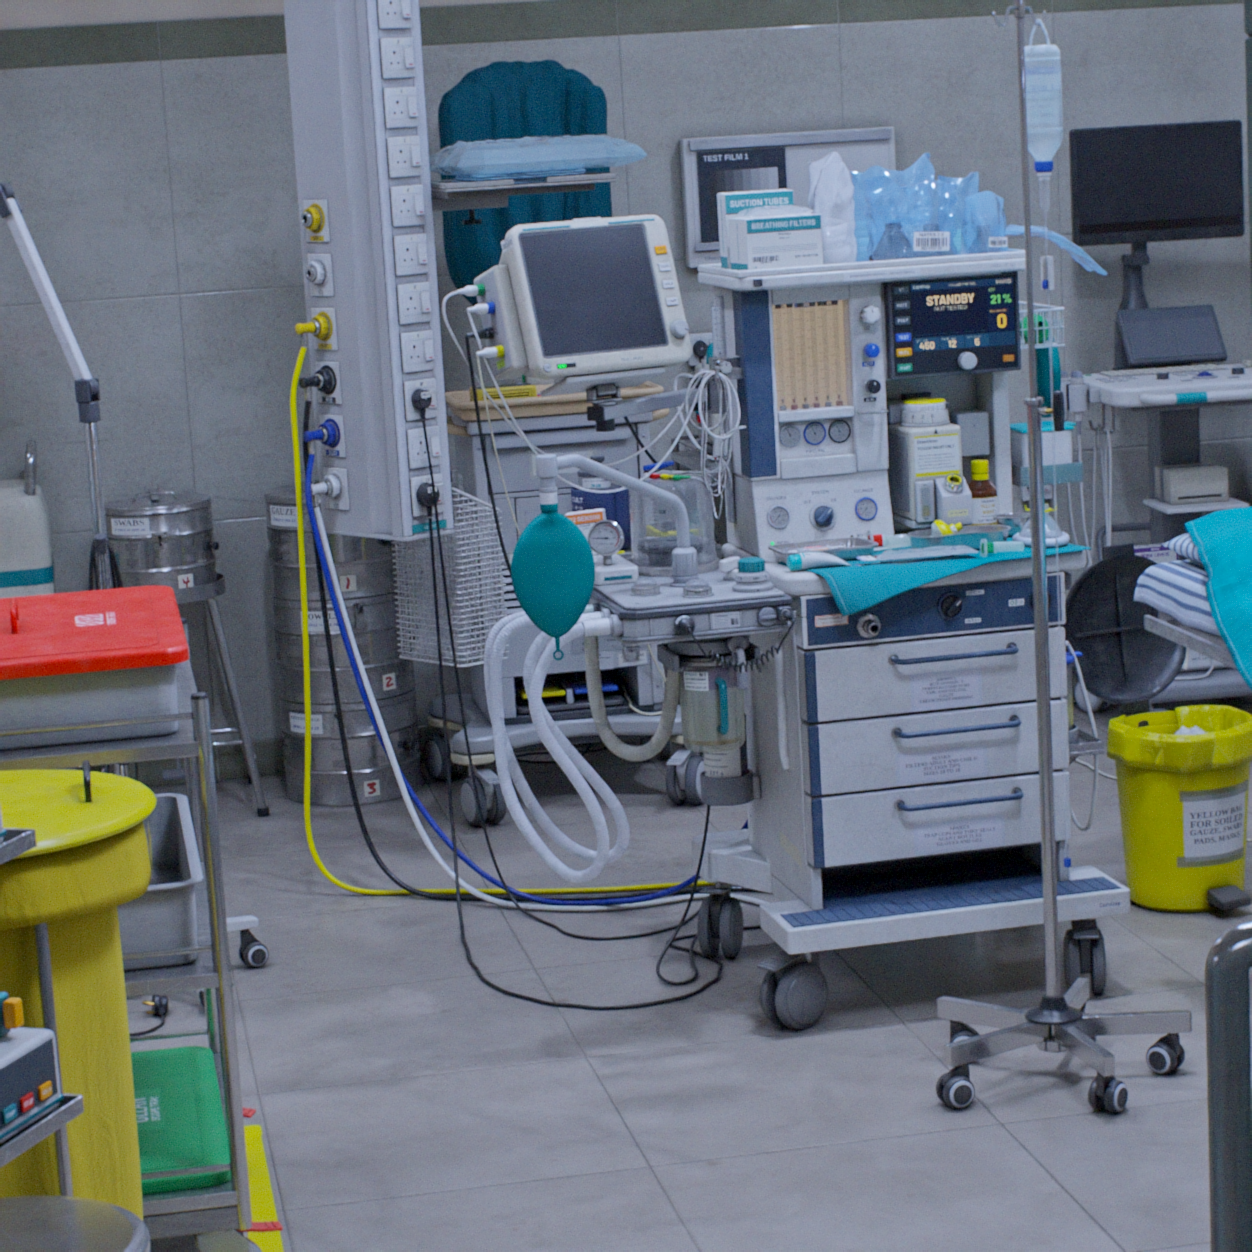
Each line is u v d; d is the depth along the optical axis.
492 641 5.443
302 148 6.467
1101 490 8.255
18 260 7.613
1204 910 6.128
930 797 5.522
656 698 7.372
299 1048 5.575
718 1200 4.675
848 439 5.672
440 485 6.443
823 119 7.944
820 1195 4.671
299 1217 4.705
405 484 6.399
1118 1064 5.211
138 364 7.712
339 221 6.411
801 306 5.618
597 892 6.558
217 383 7.757
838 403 5.665
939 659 5.439
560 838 5.439
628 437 7.234
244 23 7.624
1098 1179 4.668
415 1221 4.660
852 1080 5.211
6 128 7.555
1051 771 5.056
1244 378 7.513
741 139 7.845
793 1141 4.922
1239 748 6.053
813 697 5.440
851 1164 4.799
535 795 7.544
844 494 5.665
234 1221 4.306
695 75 7.861
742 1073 5.284
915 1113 5.022
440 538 6.411
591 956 6.074
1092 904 5.535
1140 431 8.249
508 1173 4.850
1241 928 1.448
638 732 7.327
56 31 7.540
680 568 5.437
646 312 5.455
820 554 5.441
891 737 5.486
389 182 6.299
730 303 5.648
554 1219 4.635
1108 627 6.340
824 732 5.456
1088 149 7.813
